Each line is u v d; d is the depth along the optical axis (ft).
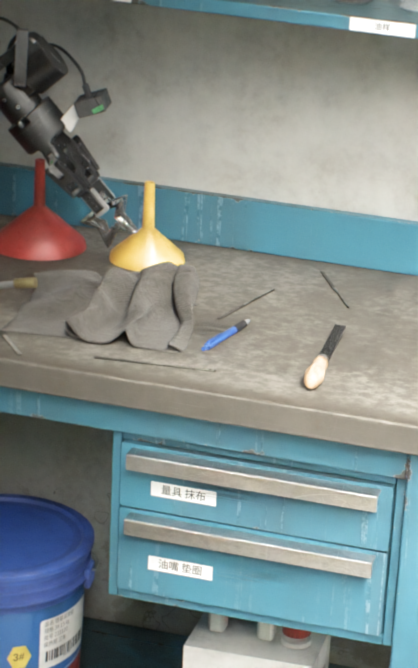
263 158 9.714
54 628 9.436
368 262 9.695
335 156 9.622
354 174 9.632
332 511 8.238
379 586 8.308
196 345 8.521
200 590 8.524
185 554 8.480
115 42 9.685
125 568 8.575
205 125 9.726
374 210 9.672
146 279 8.882
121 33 9.662
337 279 9.520
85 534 9.606
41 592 9.285
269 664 9.089
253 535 8.348
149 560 8.530
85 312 8.549
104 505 10.628
